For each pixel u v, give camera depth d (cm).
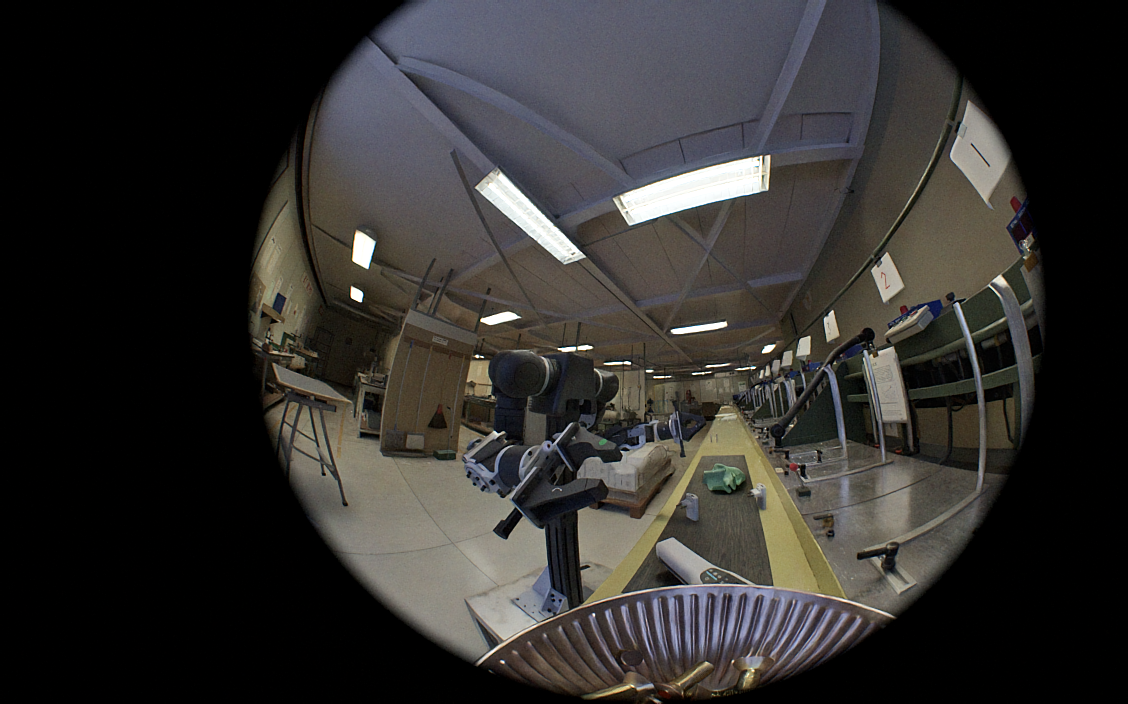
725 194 159.6
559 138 117.8
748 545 26.2
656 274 325.1
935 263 69.7
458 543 60.6
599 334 609.1
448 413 228.5
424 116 77.3
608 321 511.2
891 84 41.0
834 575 9.1
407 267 249.9
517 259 275.4
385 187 114.5
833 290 222.3
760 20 48.2
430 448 185.4
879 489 22.4
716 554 25.3
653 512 146.0
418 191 137.5
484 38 46.6
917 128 44.0
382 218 146.5
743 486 55.5
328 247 132.8
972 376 20.3
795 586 12.4
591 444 20.2
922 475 17.2
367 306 367.5
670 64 85.1
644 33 65.6
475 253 252.8
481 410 498.2
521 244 222.8
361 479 57.9
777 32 52.7
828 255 219.8
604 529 117.0
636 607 7.8
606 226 230.2
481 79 72.3
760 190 149.6
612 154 150.3
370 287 279.7
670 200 167.2
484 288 344.5
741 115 115.7
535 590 26.5
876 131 80.1
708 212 211.7
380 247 188.0
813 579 12.3
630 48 74.6
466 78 63.1
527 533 95.9
